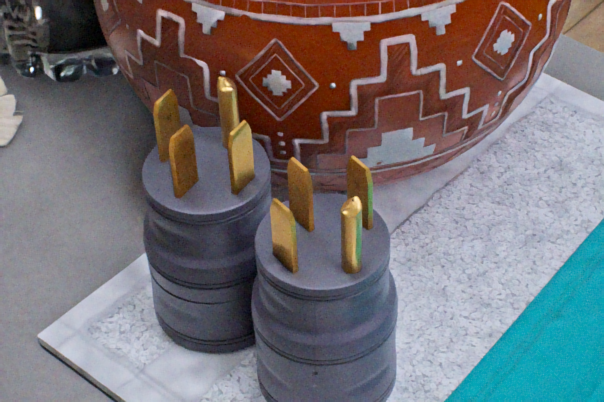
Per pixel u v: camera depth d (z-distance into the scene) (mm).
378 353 428
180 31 440
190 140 422
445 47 434
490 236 501
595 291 479
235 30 430
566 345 463
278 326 419
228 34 432
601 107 548
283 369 429
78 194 530
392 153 460
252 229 439
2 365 473
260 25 427
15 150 548
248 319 459
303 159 462
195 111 459
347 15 422
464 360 462
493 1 435
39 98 570
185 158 424
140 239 512
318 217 422
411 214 510
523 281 486
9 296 495
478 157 530
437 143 465
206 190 432
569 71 570
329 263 408
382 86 436
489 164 527
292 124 447
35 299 493
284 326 418
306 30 424
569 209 509
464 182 521
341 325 414
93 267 503
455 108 453
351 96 437
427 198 516
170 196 430
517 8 443
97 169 539
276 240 405
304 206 413
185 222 428
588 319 470
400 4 423
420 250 498
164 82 459
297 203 416
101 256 507
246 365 463
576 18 2052
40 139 552
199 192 431
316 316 410
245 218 432
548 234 501
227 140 442
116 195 529
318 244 414
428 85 440
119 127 556
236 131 416
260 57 432
